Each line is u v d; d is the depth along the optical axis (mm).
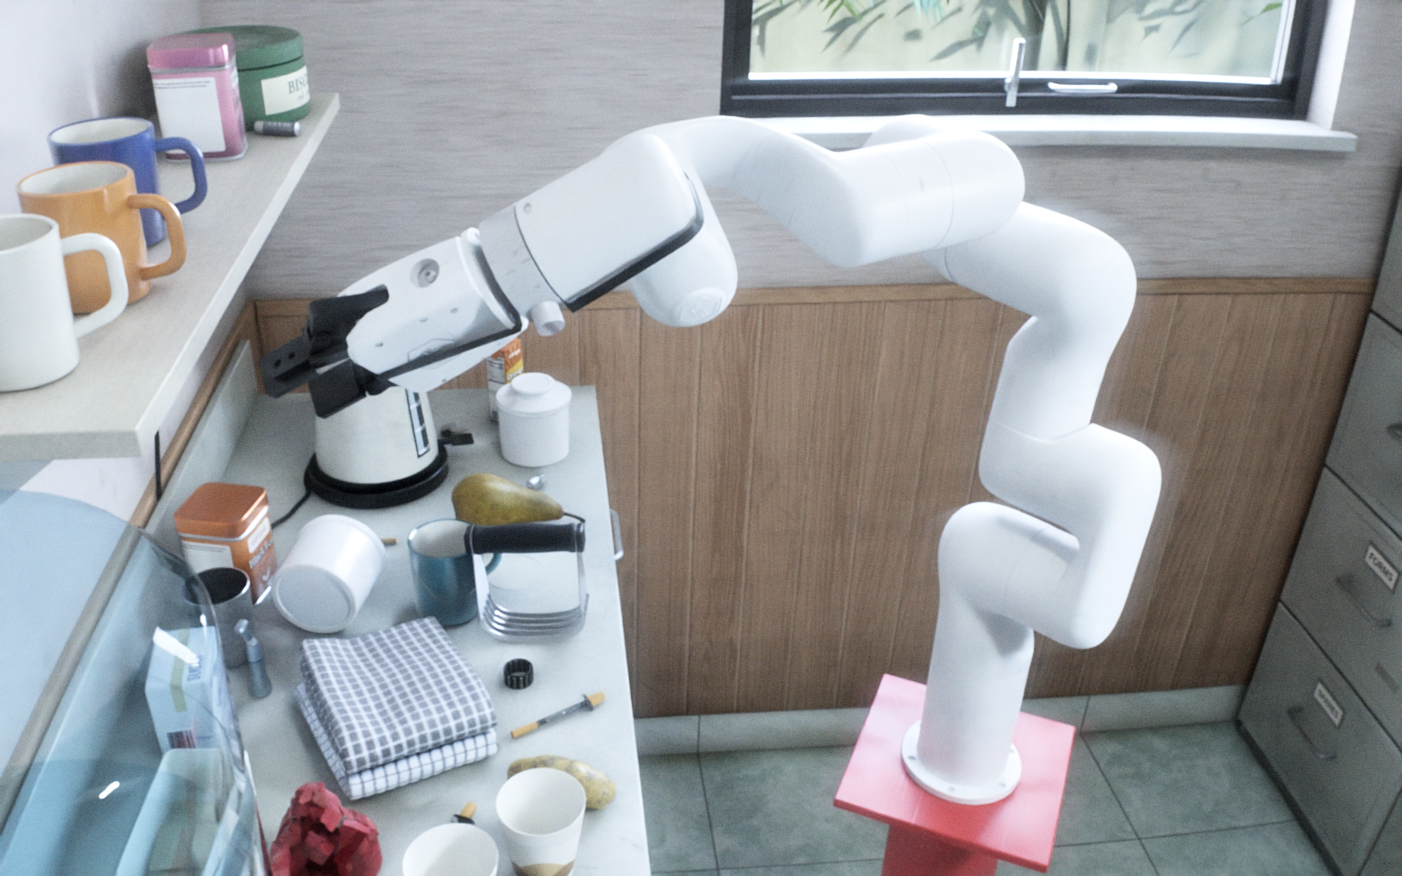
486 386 1922
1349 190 1875
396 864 1000
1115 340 1000
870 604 2213
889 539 2141
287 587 1242
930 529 2137
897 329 1930
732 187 906
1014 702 1173
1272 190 1867
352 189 1753
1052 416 1027
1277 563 2245
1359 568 1992
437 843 935
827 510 2098
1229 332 1982
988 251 983
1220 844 2155
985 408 2020
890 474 2071
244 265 984
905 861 1292
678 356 1922
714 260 789
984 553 1092
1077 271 929
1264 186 1862
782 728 2352
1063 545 1067
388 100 1693
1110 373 2003
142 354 803
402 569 1374
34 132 1054
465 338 789
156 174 974
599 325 1884
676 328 1897
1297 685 2183
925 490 2093
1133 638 2308
